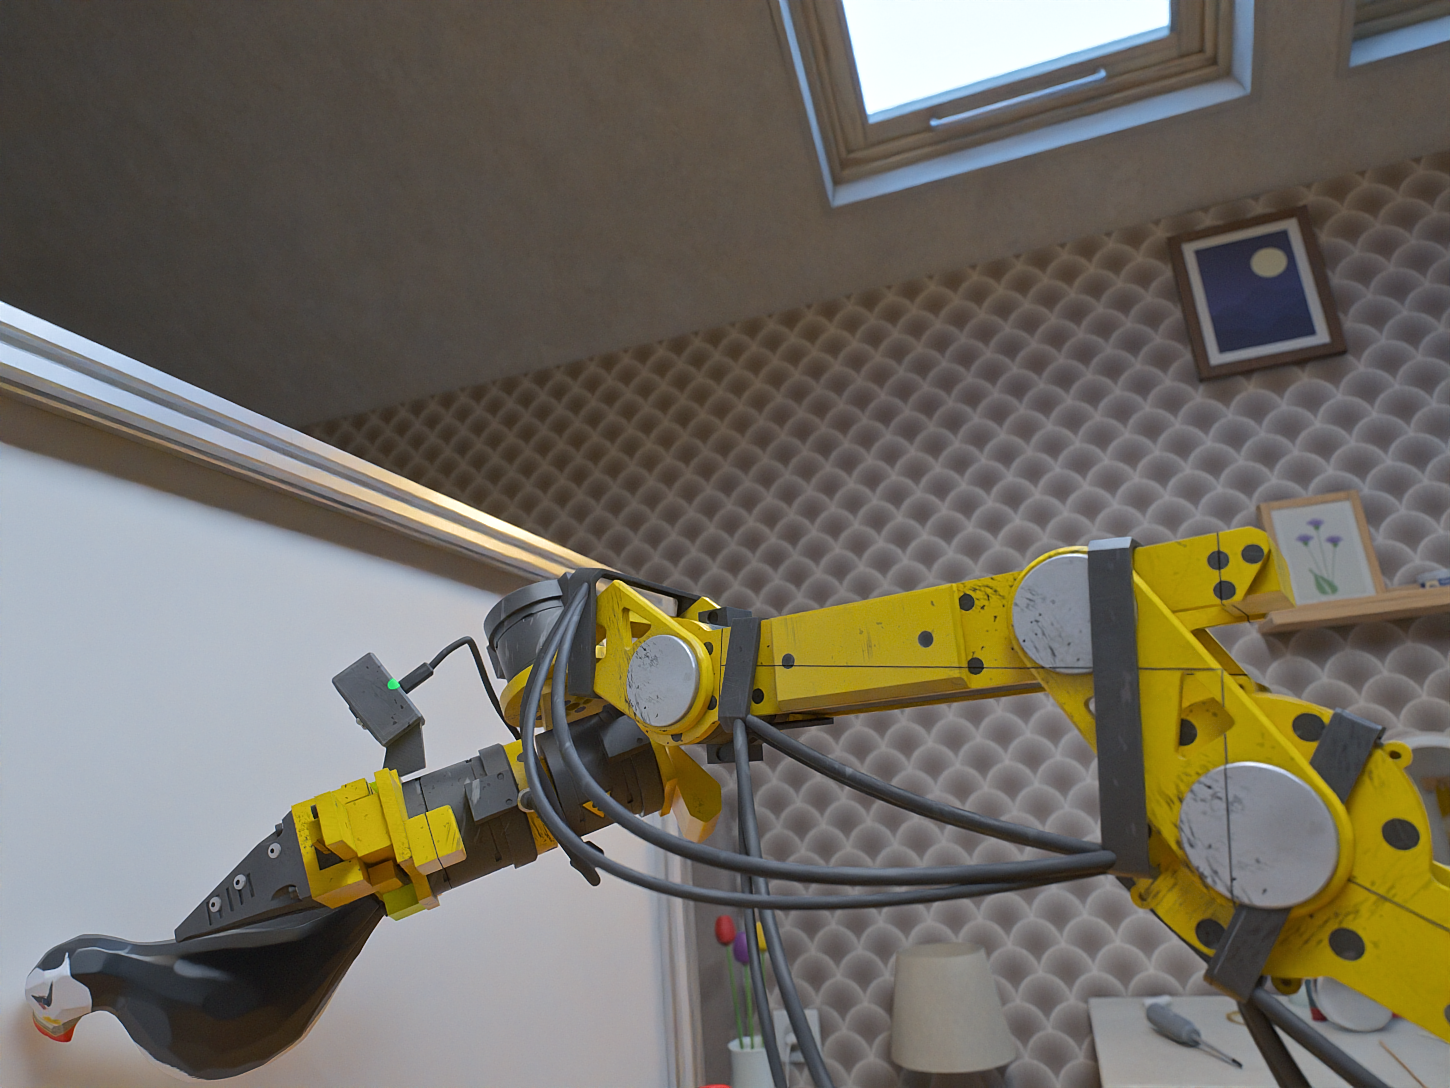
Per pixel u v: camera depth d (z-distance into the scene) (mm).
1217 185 1745
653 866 990
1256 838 269
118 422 463
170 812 467
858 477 1877
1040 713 1662
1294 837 264
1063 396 1780
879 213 1855
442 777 446
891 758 1728
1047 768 1637
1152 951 1522
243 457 513
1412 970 251
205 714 496
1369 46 1620
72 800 422
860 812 1724
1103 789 291
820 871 280
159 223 2053
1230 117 1664
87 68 1839
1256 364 1660
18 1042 385
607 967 861
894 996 1505
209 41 1777
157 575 482
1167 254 1779
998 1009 1453
